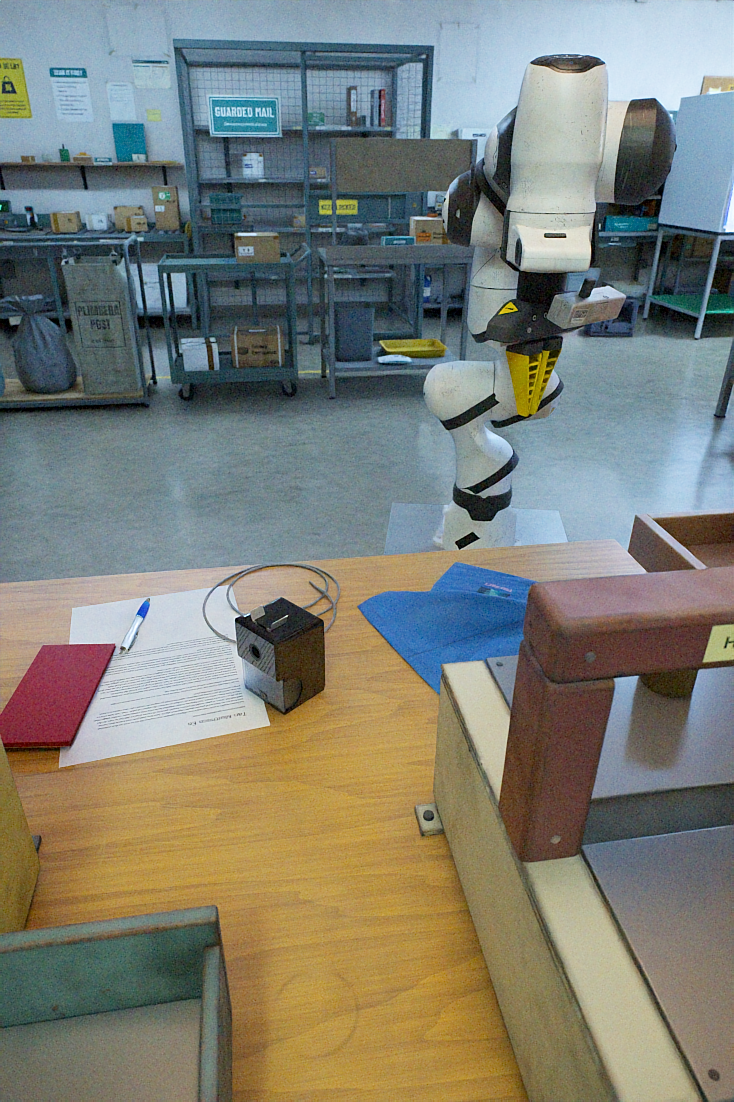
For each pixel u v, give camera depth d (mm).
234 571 1185
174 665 967
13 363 5519
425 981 599
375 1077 537
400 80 6235
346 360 4817
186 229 6226
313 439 4078
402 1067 542
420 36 6338
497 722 620
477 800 592
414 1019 573
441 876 686
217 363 4644
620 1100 372
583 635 408
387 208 5700
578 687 428
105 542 2989
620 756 584
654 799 549
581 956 439
